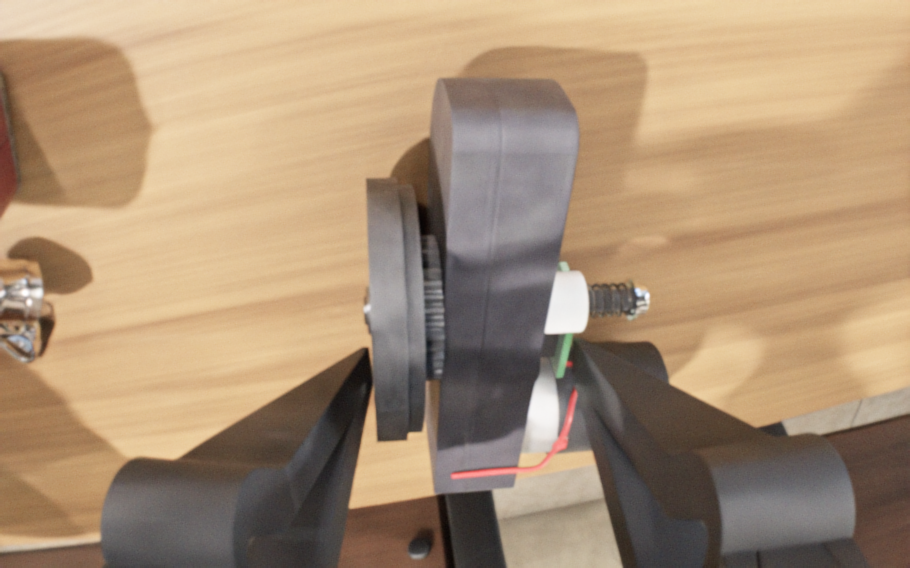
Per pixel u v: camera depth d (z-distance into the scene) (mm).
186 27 125
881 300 206
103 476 215
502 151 111
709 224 175
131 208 150
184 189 149
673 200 169
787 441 88
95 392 188
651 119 153
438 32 133
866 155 166
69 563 327
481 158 111
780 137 160
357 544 314
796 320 206
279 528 97
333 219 160
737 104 152
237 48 130
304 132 144
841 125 159
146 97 133
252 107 139
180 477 85
